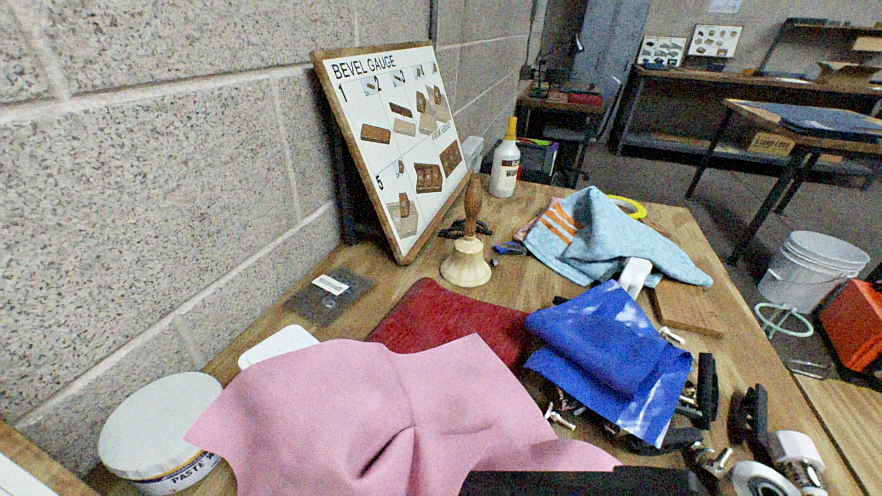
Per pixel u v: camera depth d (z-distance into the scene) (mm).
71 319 272
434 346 422
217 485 294
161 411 290
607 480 189
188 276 360
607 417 317
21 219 233
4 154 219
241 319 445
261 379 270
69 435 288
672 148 3814
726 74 3487
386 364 331
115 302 299
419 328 441
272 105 416
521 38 2298
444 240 636
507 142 746
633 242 551
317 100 492
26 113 226
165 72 297
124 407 292
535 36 3121
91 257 275
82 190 260
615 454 331
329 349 295
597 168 3662
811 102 3791
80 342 281
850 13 3376
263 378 270
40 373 261
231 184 385
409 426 305
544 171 1556
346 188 547
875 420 1336
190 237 352
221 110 354
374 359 322
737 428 358
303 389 262
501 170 766
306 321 454
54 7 226
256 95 391
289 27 415
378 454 279
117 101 271
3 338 237
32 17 219
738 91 3944
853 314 1570
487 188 844
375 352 333
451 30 963
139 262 311
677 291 524
